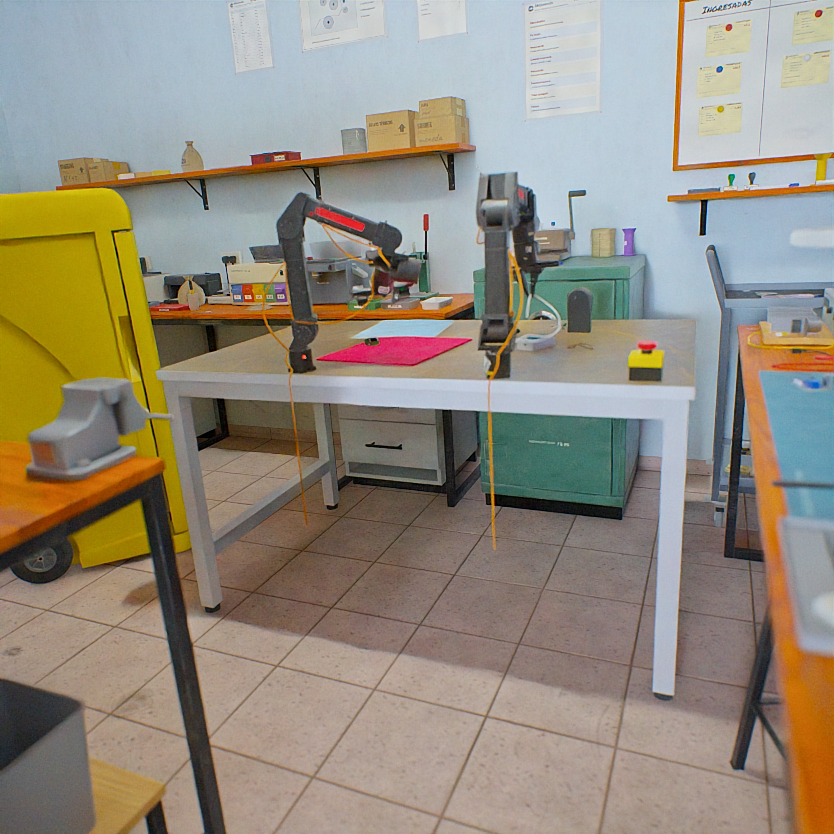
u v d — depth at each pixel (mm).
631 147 2685
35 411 2270
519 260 1782
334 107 3123
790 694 542
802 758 480
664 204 2696
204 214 3572
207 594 2116
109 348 2289
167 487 2456
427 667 1811
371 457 2934
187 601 2211
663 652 1598
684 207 2671
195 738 1256
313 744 1571
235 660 1894
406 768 1485
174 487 2465
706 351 2789
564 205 2846
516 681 1735
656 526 2507
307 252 3393
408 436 2831
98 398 1099
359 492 2998
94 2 3470
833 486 898
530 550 2392
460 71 2859
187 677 1219
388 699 1701
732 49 2453
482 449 2696
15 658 1970
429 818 1359
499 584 2189
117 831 1163
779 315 1947
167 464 2436
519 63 2759
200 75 3349
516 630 1945
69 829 1119
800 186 2293
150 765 1541
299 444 3699
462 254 3080
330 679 1793
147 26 3388
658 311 2818
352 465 3050
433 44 2871
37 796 1052
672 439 1450
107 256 2207
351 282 2957
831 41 2336
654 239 2746
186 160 3298
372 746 1553
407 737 1573
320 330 2430
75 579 2401
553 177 2832
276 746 1572
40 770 1052
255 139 3329
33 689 1174
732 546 2239
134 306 2272
